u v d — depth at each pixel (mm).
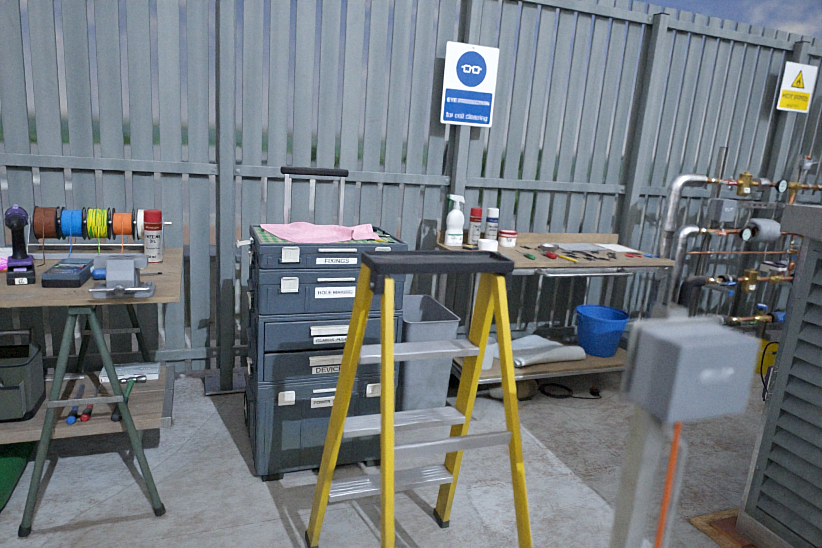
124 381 2206
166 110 2558
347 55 2779
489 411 2917
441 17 2898
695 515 2199
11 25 2287
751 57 3677
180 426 2545
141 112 2525
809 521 1821
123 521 1924
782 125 3825
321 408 2194
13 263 1744
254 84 2662
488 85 2978
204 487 2136
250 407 2360
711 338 915
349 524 1998
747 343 916
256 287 2036
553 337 3448
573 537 2021
